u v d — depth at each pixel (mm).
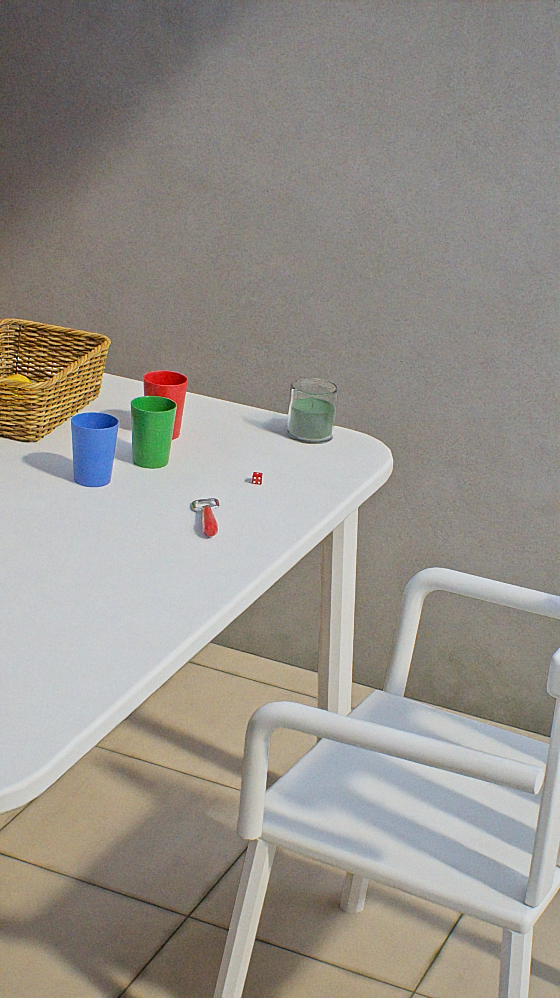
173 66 3608
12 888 3155
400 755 2413
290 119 3546
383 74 3443
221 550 2741
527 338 3500
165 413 2966
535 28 3301
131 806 3414
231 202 3655
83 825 3345
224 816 3408
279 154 3580
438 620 3778
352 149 3516
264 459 3081
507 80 3353
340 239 3587
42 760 2170
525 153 3384
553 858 2483
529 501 3609
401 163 3486
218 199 3664
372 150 3501
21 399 3029
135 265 3789
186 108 3626
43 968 2966
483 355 3547
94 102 3703
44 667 2375
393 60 3426
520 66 3335
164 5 3573
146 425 2970
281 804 2662
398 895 3224
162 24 3588
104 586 2601
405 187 3498
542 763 2824
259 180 3615
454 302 3535
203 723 3709
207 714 3743
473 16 3339
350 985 2987
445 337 3567
